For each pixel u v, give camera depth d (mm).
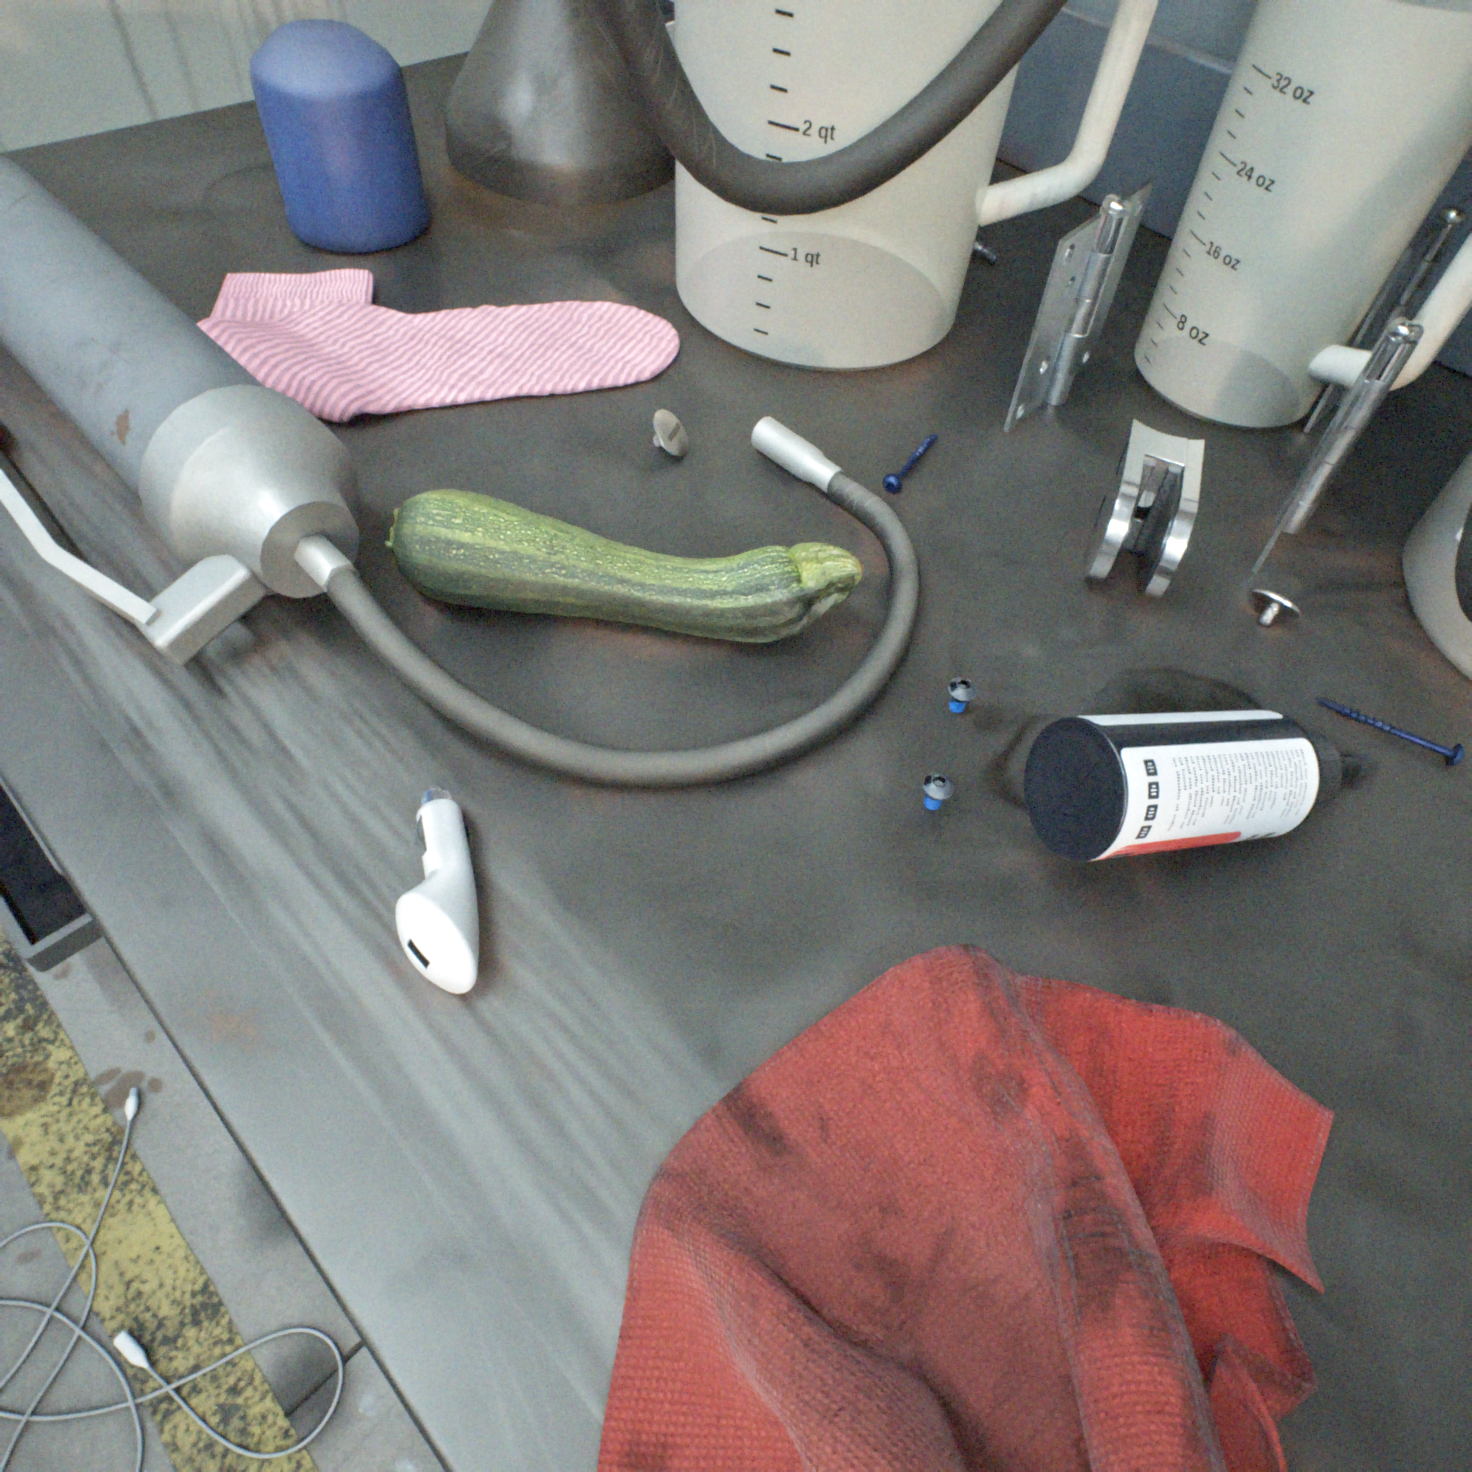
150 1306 997
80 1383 956
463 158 584
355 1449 940
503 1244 243
